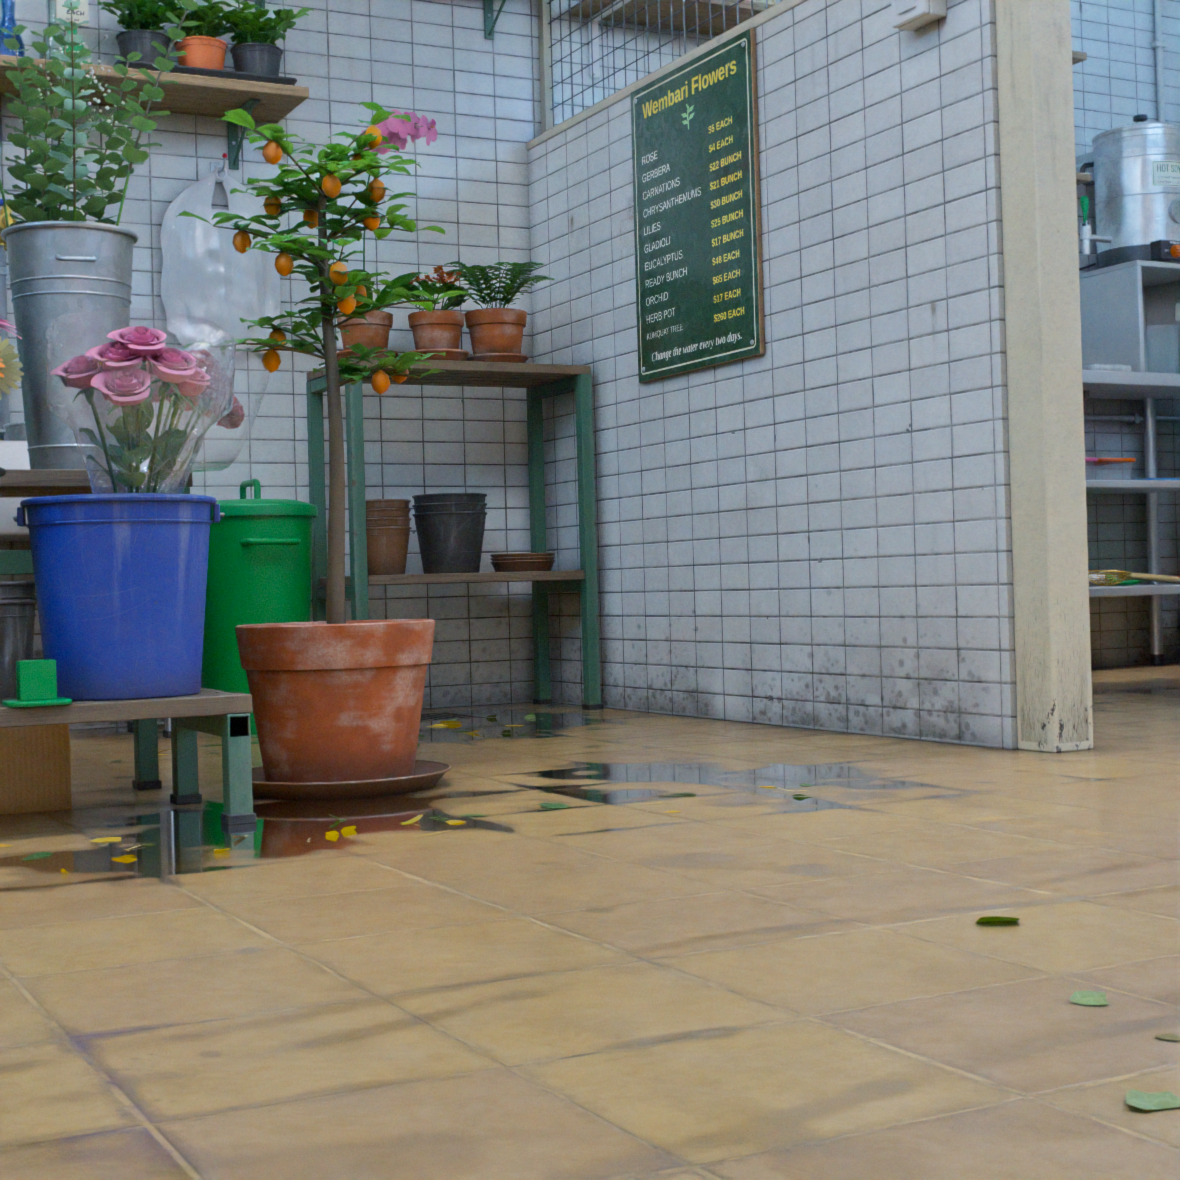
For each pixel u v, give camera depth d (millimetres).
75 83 2330
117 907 1521
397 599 3940
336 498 2398
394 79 3956
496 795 2269
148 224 3698
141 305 3688
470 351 4031
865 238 2956
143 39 3523
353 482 3549
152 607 2027
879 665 2950
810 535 3120
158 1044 1049
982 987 1135
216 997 1169
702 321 3404
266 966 1262
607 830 1916
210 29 3609
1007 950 1245
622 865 1673
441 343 3684
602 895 1514
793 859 1680
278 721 2313
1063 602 2608
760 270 3230
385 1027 1076
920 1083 924
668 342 3521
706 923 1376
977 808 2008
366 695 2300
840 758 2612
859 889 1507
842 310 3019
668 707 3581
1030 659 2634
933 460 2811
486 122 4059
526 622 4085
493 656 4045
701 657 3461
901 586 2892
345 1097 928
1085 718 2624
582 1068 972
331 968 1250
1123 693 3819
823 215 3061
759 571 3269
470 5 4045
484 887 1572
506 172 4080
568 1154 825
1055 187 2615
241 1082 962
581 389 3789
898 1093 907
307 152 2369
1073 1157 799
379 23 3942
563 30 4154
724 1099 906
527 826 1966
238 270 3724
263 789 2292
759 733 3082
